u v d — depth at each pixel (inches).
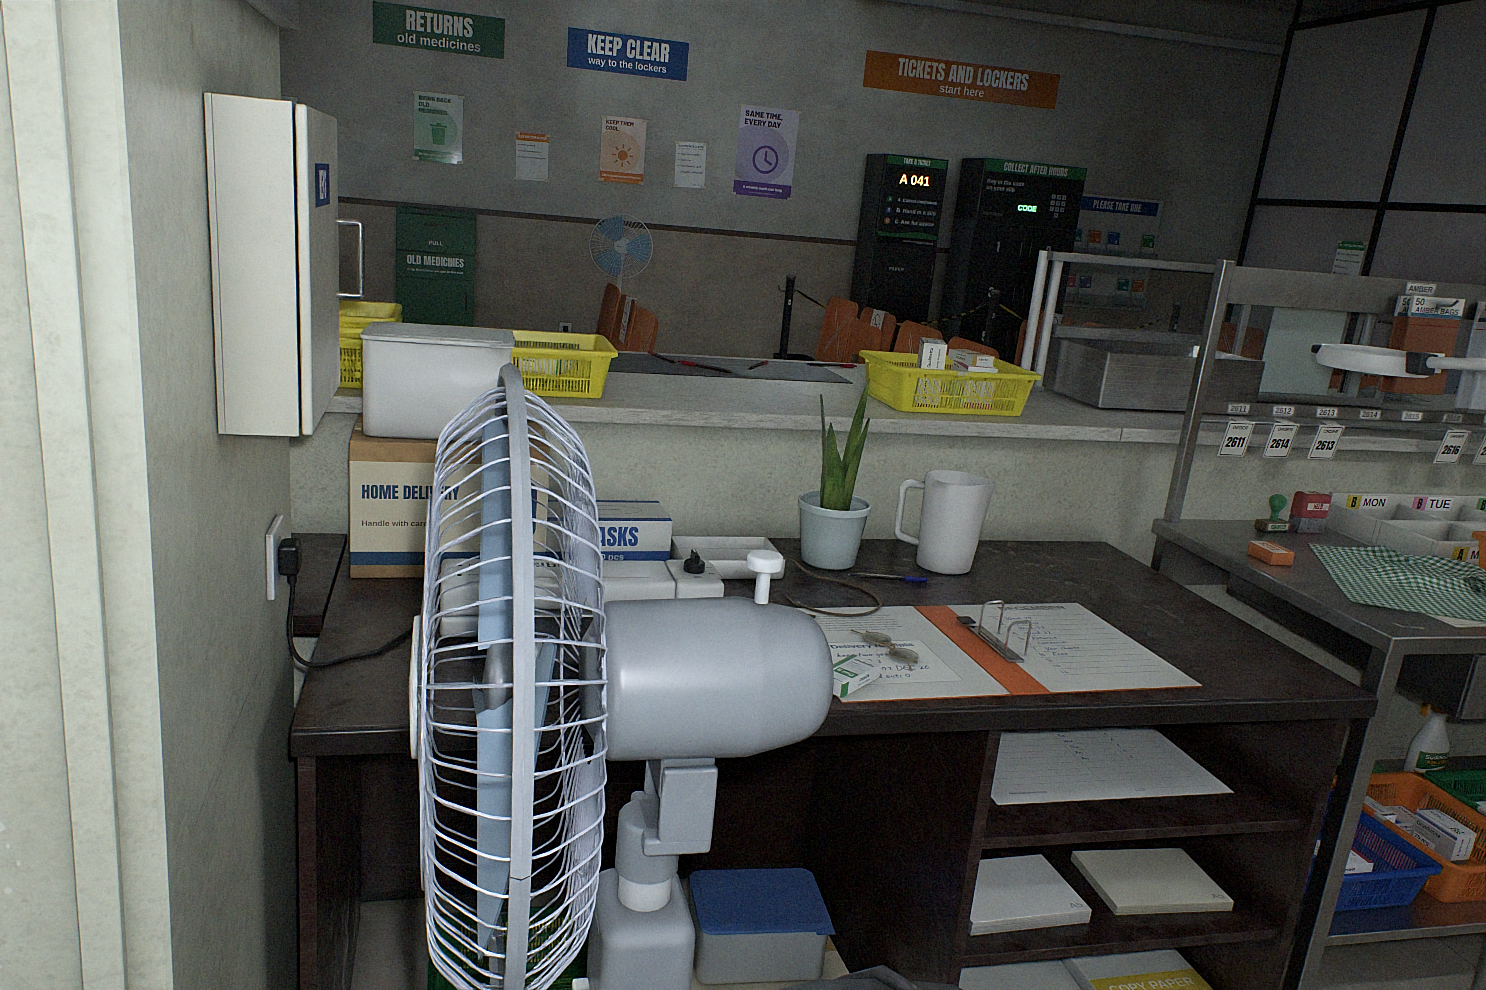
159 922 34.38
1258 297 82.14
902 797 69.70
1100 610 72.68
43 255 27.97
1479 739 105.48
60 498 29.69
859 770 77.00
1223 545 80.72
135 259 29.23
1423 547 79.79
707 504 79.92
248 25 44.32
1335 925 73.56
